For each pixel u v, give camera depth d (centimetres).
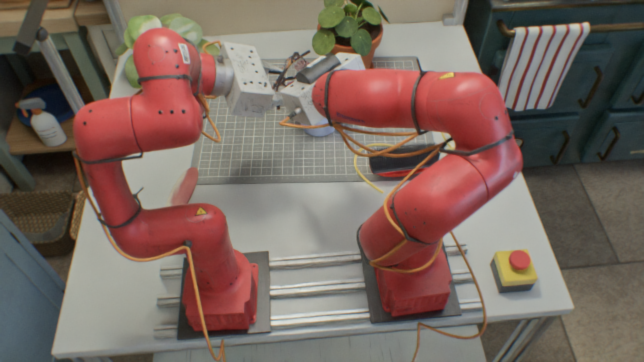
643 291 197.4
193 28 132.3
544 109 192.4
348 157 129.5
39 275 160.5
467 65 149.9
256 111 99.4
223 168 128.0
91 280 110.5
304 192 123.6
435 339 163.9
